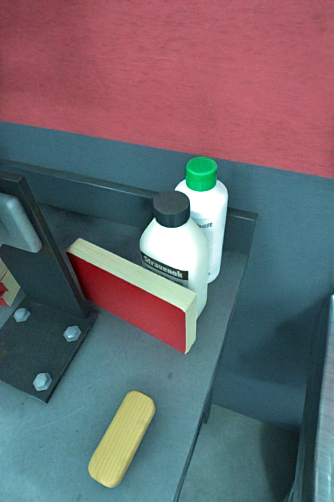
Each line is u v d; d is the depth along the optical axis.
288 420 1.077
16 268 0.421
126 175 0.530
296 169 0.413
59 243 0.575
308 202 0.442
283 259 0.538
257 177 0.443
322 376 0.453
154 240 0.360
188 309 0.358
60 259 0.369
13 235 0.324
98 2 0.355
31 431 0.380
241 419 1.194
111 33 0.373
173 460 0.355
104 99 0.442
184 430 0.374
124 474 0.333
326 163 0.393
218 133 0.417
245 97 0.372
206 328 0.456
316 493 0.369
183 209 0.327
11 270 0.433
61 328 0.458
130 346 0.444
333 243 0.477
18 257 0.394
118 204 0.562
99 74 0.417
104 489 0.341
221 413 1.211
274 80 0.347
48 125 0.513
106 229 0.592
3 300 0.481
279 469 1.087
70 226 0.602
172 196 0.341
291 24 0.306
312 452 0.402
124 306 0.435
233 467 1.097
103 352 0.440
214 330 0.453
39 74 0.450
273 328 0.701
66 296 0.428
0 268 0.461
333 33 0.301
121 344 0.446
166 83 0.394
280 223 0.486
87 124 0.484
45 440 0.374
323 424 0.411
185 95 0.396
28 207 0.304
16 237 0.325
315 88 0.338
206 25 0.332
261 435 1.156
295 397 0.921
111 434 0.344
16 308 0.483
